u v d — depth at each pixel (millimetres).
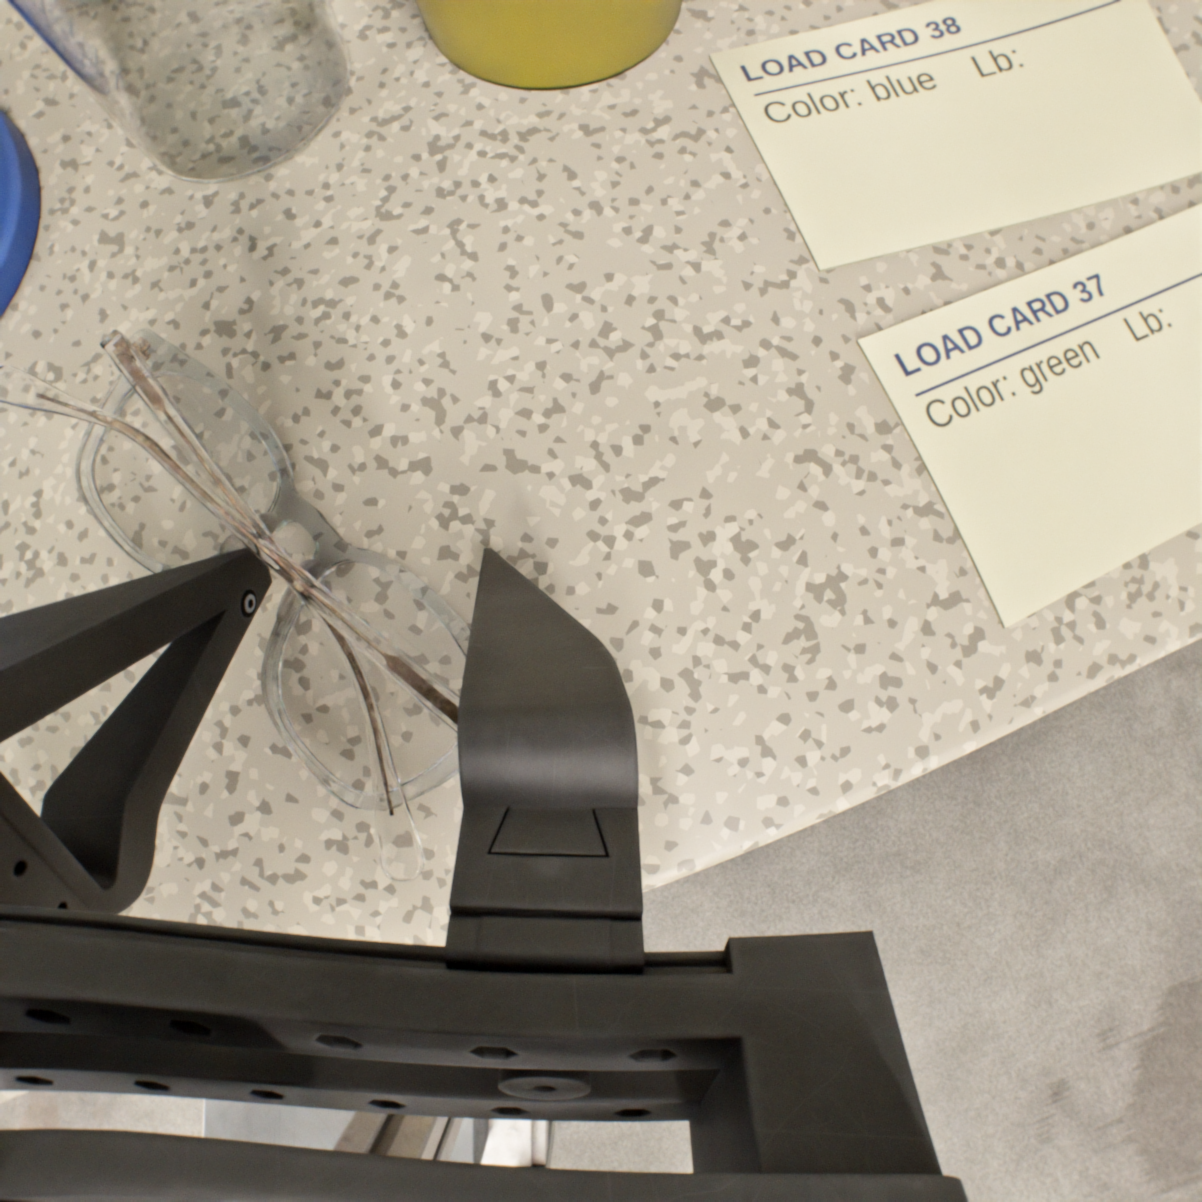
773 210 162
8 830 80
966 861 942
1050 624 146
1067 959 914
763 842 143
